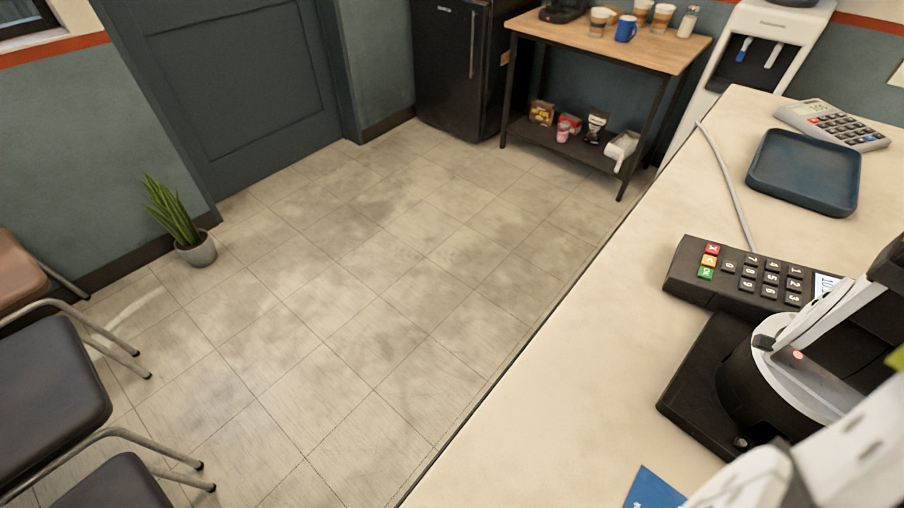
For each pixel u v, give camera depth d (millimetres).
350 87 2296
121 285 1776
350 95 2330
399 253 1926
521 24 1997
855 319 226
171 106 1776
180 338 1592
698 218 528
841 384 277
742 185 579
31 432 897
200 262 1814
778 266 412
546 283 1805
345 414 1390
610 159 2240
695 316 420
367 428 1358
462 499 302
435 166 2428
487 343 1591
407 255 1917
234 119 2034
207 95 1882
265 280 1803
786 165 609
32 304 1202
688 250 449
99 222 1636
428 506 299
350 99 2353
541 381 369
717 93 1732
